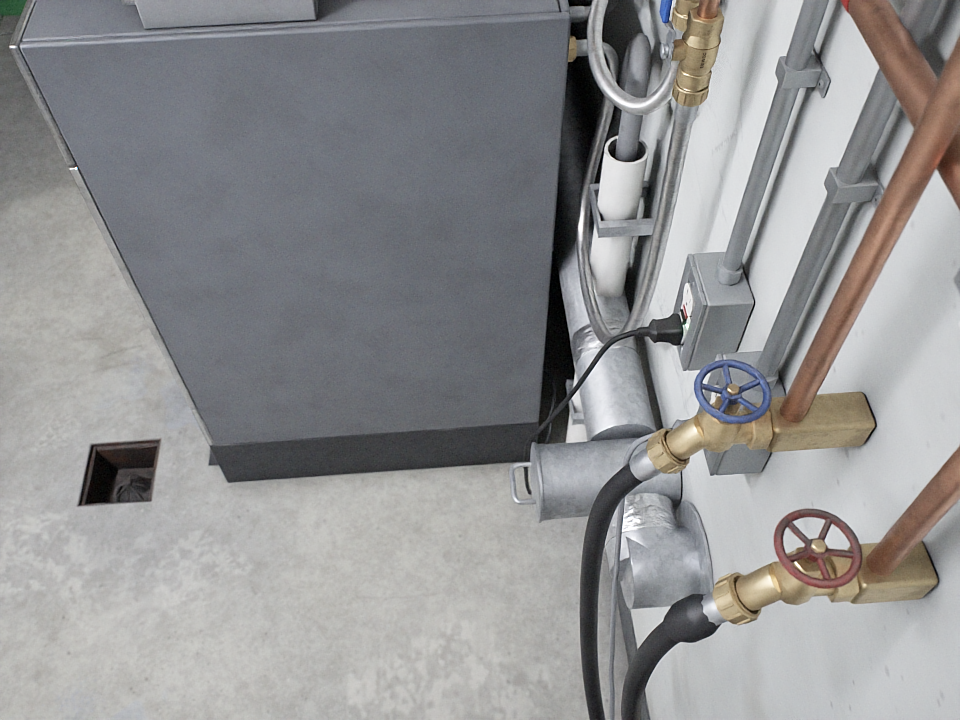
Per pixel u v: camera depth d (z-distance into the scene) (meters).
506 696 1.664
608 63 1.228
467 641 1.726
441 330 1.559
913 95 0.485
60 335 2.187
